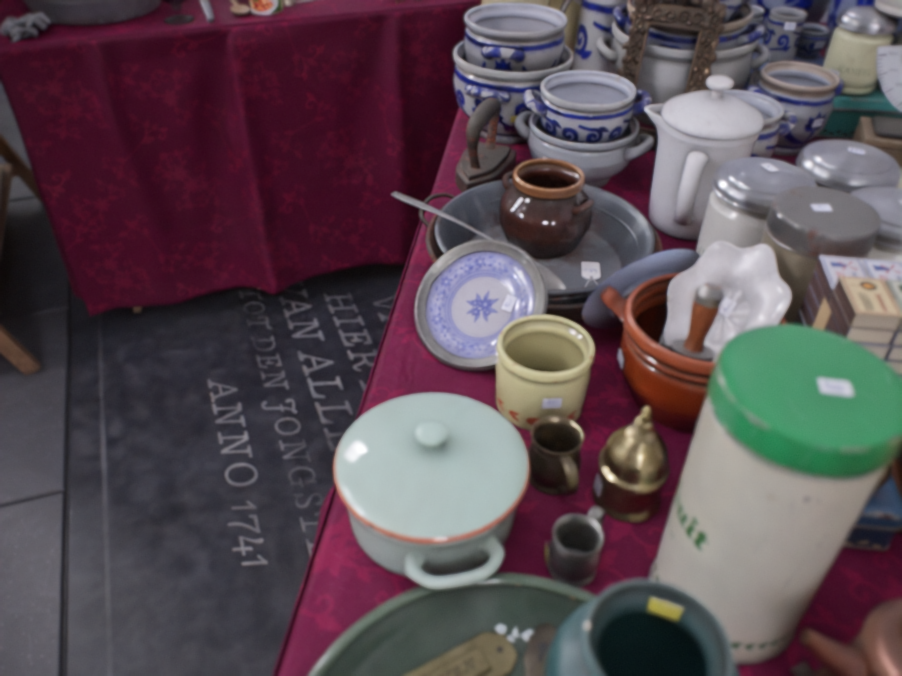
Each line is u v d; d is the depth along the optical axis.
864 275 0.677
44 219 2.516
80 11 1.657
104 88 1.681
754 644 0.555
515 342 0.774
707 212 0.885
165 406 1.851
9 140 2.966
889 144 1.138
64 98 1.686
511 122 1.198
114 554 1.526
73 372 1.941
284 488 1.662
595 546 0.626
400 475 0.598
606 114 1.043
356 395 1.890
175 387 1.903
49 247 2.387
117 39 1.643
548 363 0.801
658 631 0.508
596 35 1.380
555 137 1.091
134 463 1.710
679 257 0.780
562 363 0.792
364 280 2.271
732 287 0.761
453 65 1.946
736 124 0.926
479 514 0.582
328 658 0.536
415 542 0.572
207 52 1.736
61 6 1.646
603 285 0.780
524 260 0.827
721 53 1.182
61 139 1.734
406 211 2.127
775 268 0.735
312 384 1.919
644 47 1.190
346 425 1.810
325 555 0.640
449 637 0.572
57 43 1.614
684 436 0.752
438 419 0.644
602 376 0.819
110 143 1.761
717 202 0.863
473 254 0.854
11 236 2.433
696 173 0.923
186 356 1.995
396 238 2.166
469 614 0.584
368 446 0.625
